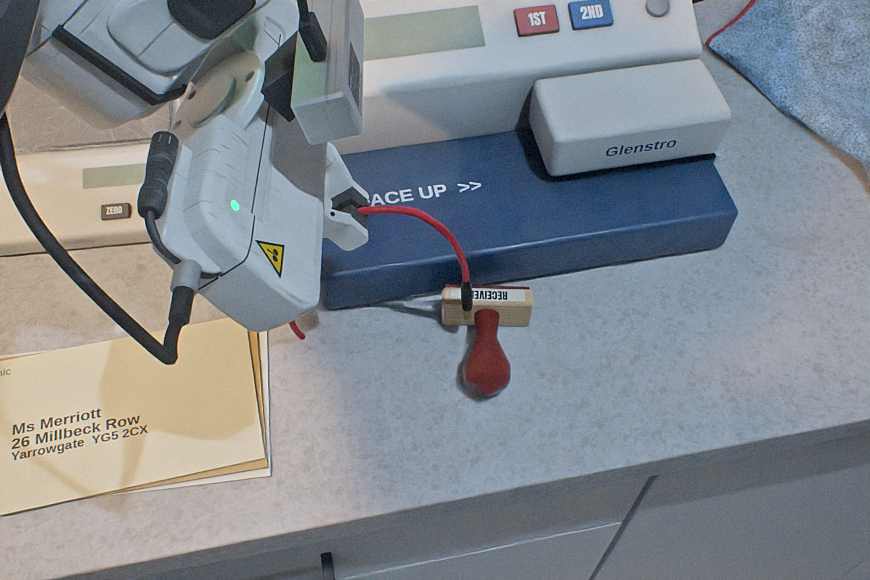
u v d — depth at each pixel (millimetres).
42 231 303
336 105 361
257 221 375
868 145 672
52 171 628
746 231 651
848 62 736
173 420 549
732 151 697
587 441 552
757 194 672
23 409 552
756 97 733
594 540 746
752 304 613
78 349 577
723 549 876
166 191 351
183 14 335
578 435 554
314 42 366
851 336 600
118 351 577
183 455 536
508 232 589
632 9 615
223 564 598
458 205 602
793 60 750
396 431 553
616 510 686
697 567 921
